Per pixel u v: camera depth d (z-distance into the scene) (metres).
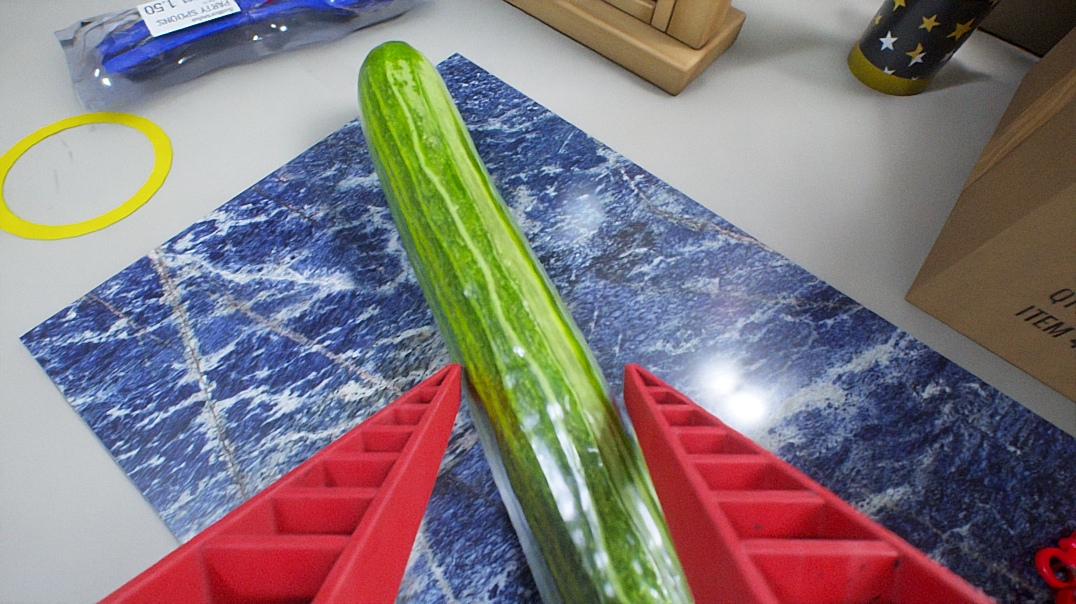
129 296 0.218
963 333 0.231
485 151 0.270
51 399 0.197
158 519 0.179
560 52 0.315
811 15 0.348
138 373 0.202
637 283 0.235
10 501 0.179
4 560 0.170
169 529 0.177
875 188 0.273
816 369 0.218
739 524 0.092
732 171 0.274
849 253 0.251
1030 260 0.193
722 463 0.106
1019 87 0.317
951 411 0.212
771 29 0.338
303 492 0.095
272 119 0.275
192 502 0.181
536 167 0.266
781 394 0.212
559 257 0.239
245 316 0.216
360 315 0.219
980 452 0.204
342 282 0.227
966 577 0.182
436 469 0.135
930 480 0.198
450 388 0.156
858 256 0.251
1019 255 0.194
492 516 0.183
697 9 0.274
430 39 0.315
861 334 0.228
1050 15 0.323
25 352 0.205
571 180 0.263
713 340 0.222
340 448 0.114
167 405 0.197
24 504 0.179
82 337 0.208
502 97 0.291
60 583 0.168
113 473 0.185
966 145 0.293
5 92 0.274
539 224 0.248
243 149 0.263
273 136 0.269
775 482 0.104
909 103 0.309
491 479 0.190
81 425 0.193
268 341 0.211
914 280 0.244
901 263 0.250
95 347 0.206
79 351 0.205
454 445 0.195
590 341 0.219
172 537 0.176
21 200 0.241
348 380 0.205
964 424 0.210
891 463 0.200
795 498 0.091
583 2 0.308
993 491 0.197
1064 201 0.174
